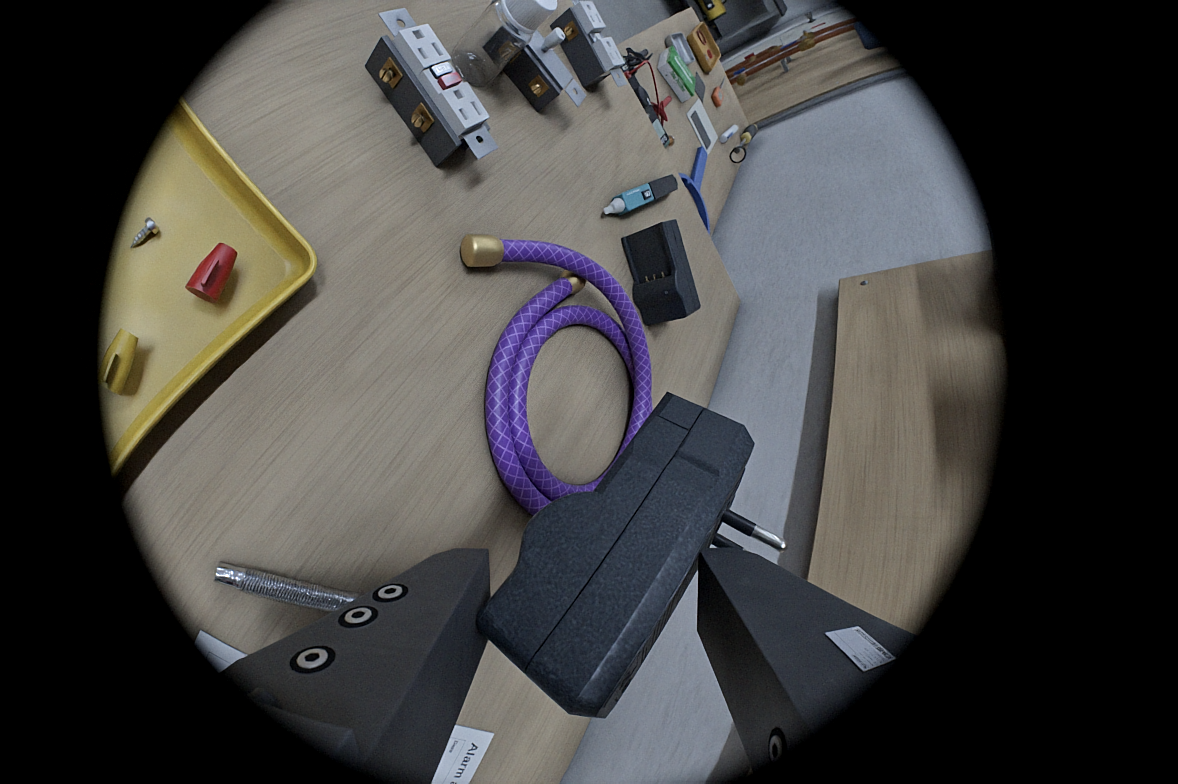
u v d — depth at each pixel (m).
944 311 0.343
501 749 0.238
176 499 0.148
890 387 0.332
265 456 0.176
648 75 0.690
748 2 2.792
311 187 0.202
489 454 0.262
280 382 0.184
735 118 1.003
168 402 0.136
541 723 0.264
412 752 0.055
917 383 0.317
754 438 0.412
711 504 0.105
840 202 0.615
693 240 0.501
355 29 0.223
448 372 0.248
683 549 0.098
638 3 2.461
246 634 0.157
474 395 0.259
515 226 0.299
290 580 0.168
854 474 0.302
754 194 0.830
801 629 0.067
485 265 0.260
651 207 0.439
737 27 2.897
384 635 0.071
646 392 0.352
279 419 0.182
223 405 0.166
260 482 0.173
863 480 0.294
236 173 0.160
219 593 0.153
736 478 0.110
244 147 0.179
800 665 0.057
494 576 0.254
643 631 0.087
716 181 0.839
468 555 0.107
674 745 0.252
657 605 0.090
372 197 0.225
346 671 0.060
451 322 0.253
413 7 0.253
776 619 0.071
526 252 0.272
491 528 0.257
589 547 0.101
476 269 0.271
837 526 0.283
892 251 0.468
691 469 0.112
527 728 0.255
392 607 0.081
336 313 0.206
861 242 0.518
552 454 0.300
